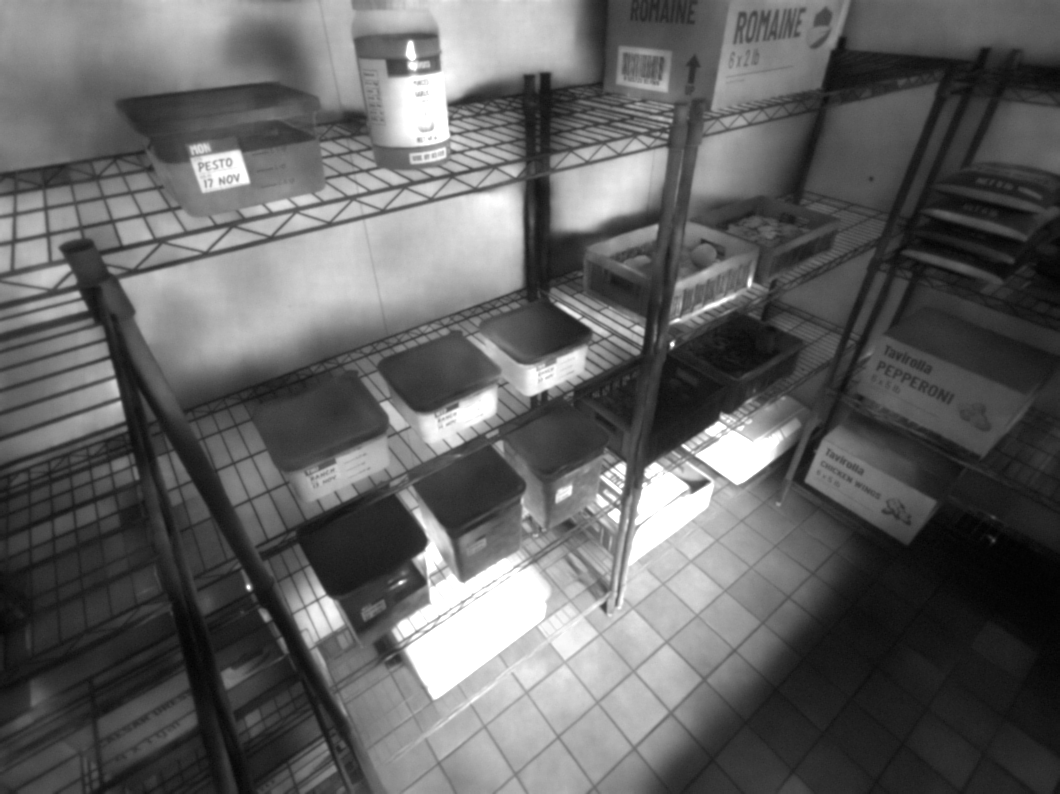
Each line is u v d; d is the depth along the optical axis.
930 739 1.580
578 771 1.532
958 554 2.081
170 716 0.946
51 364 0.933
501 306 1.467
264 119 0.574
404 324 1.340
